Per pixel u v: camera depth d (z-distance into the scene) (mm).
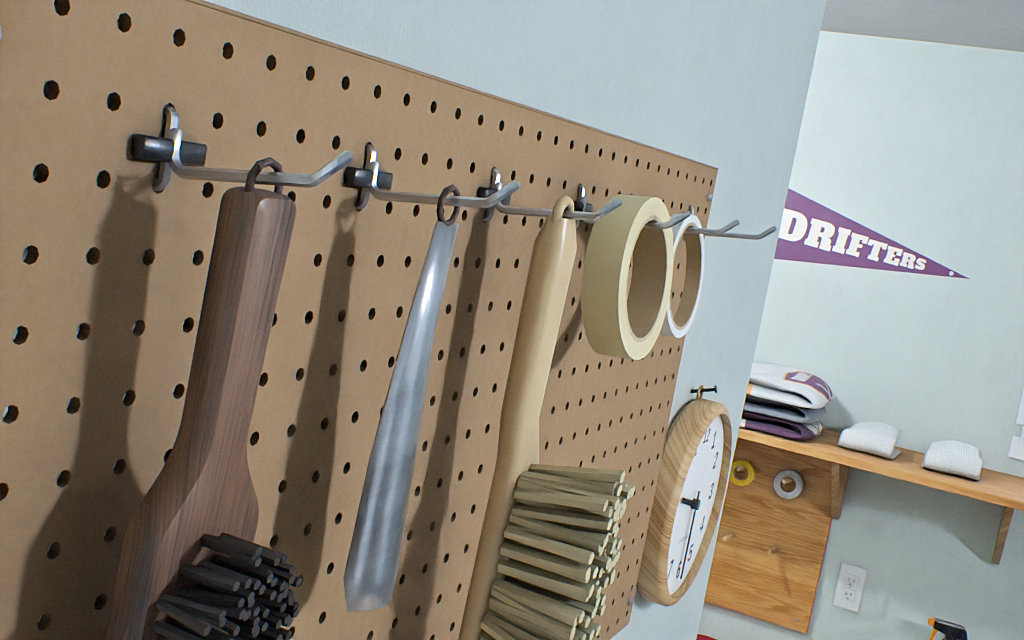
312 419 508
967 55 2775
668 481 1093
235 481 389
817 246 2939
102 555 404
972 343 2792
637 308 753
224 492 385
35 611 381
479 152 599
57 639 393
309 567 532
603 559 599
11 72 328
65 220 357
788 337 2980
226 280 366
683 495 1146
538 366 602
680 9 907
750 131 1183
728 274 1226
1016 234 2742
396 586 618
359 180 492
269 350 468
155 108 382
